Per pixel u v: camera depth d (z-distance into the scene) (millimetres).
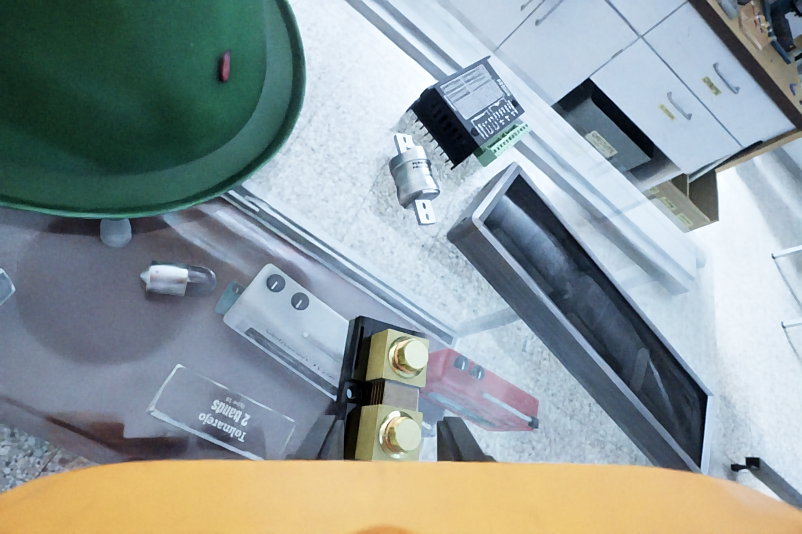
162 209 209
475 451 97
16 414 868
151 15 175
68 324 583
